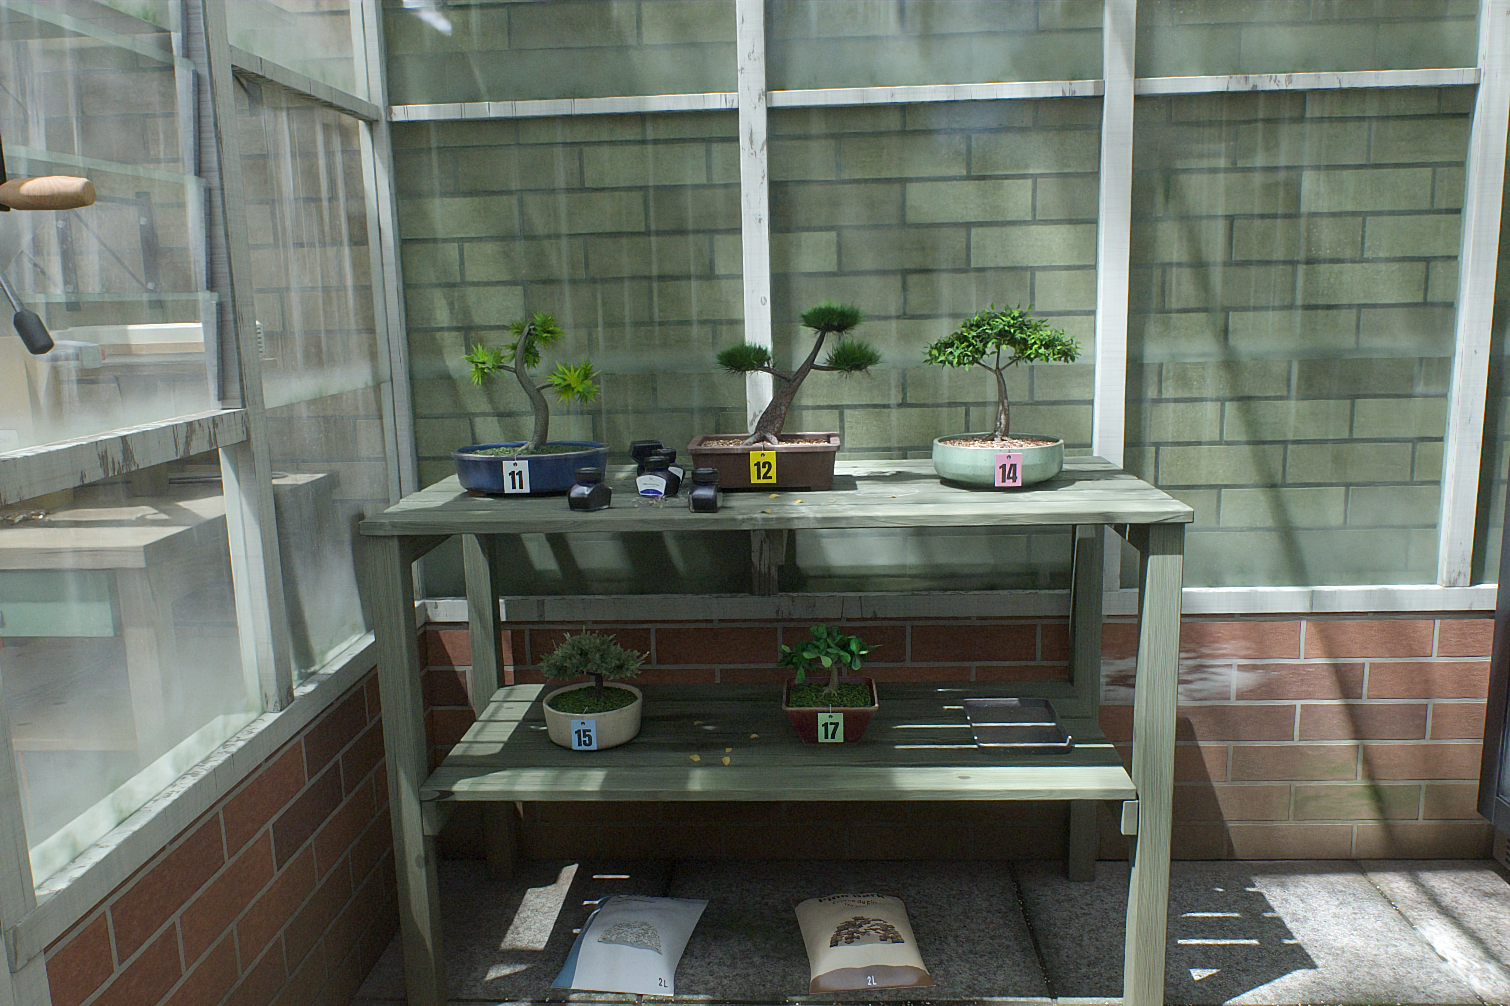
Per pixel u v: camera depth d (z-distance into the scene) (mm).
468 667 2102
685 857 2146
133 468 1208
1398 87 1856
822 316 1677
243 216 1451
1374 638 2002
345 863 1728
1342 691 2022
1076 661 1961
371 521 1547
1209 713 2042
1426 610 1984
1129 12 1841
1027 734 1751
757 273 1947
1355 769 2046
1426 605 1983
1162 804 1564
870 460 1969
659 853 2148
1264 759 2052
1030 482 1644
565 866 2140
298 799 1577
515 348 1766
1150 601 1515
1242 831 2078
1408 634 1997
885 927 1799
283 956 1524
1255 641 2014
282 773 1532
